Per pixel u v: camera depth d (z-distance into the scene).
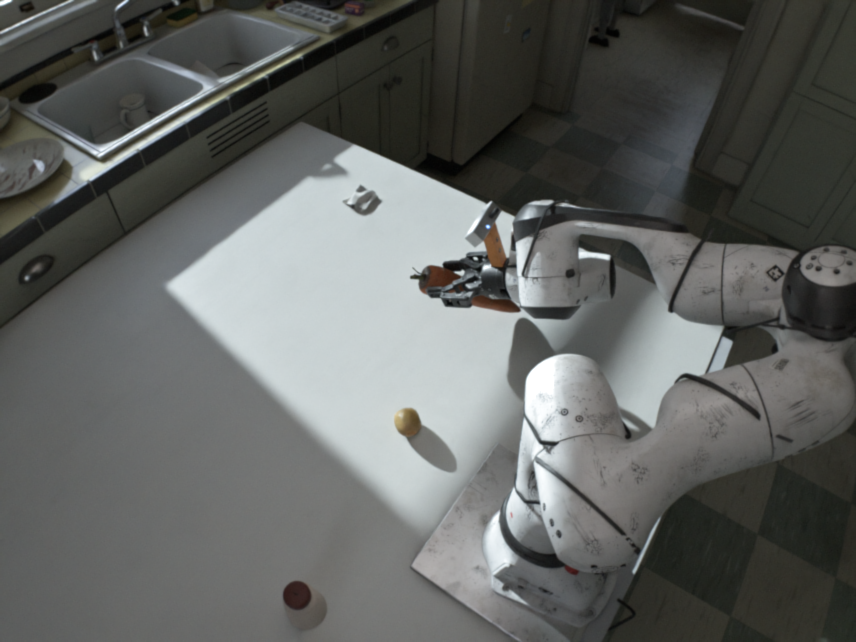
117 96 1.678
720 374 0.565
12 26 1.444
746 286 0.657
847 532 1.687
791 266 0.570
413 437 1.011
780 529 1.700
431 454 0.992
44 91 1.505
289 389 1.064
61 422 0.991
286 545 0.878
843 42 1.885
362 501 0.932
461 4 2.104
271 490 0.936
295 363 1.102
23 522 0.865
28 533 0.854
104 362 1.081
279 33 1.795
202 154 1.536
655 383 1.104
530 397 0.649
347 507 0.924
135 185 1.390
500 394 1.076
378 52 1.985
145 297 1.193
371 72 2.011
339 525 0.904
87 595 0.802
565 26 2.871
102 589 0.810
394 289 1.234
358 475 0.961
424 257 1.300
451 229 1.365
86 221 1.311
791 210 2.463
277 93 1.668
